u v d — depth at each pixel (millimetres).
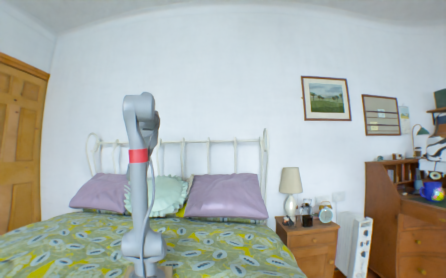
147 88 1725
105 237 721
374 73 1675
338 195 1581
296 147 1639
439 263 1059
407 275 1057
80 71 1775
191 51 1742
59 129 1728
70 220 856
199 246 733
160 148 1674
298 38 1724
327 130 1643
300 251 1197
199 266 557
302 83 1668
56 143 1716
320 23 1735
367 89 1663
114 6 1587
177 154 1665
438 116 1566
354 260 1178
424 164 1170
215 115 1683
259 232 969
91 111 1727
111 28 1805
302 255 1194
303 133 1647
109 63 1765
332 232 1201
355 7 1568
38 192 1651
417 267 1060
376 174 1409
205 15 1773
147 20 1793
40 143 1718
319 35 1723
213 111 1687
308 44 1717
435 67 1661
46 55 1722
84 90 1751
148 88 1724
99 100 1734
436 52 1676
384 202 1272
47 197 1669
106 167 1675
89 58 1783
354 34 1717
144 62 1749
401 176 1395
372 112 1628
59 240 605
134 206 441
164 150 1671
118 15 1735
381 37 1709
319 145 1634
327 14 1727
